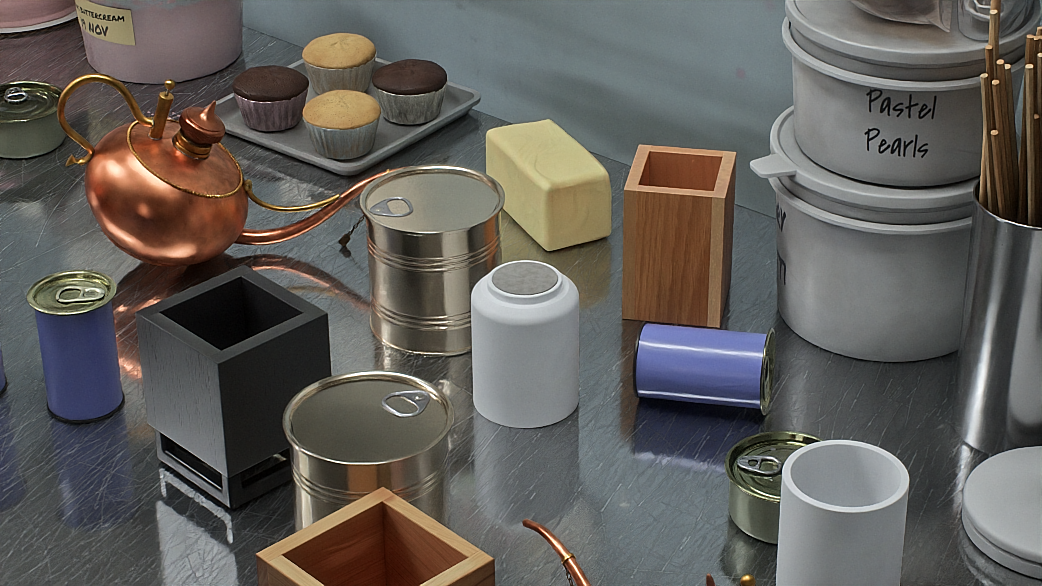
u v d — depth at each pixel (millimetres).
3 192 1883
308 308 1484
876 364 1640
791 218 1629
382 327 1664
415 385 1433
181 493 1509
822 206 1593
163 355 1475
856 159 1570
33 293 1559
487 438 1562
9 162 1930
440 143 1954
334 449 1371
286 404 1484
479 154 1935
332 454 1366
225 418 1449
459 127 1980
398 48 2189
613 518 1480
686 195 1634
